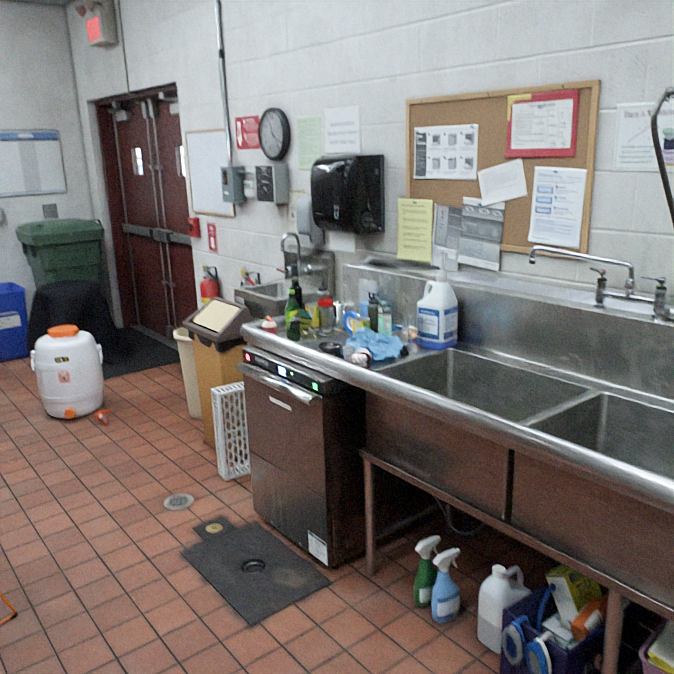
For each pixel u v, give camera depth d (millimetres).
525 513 1955
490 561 2773
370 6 2972
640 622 2160
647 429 2092
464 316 2720
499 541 2909
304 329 2961
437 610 2407
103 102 5919
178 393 4808
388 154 3069
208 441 3911
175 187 5429
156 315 6312
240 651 2323
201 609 2542
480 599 2283
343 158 3034
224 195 4179
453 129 2721
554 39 2304
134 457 3825
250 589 2644
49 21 5926
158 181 5669
